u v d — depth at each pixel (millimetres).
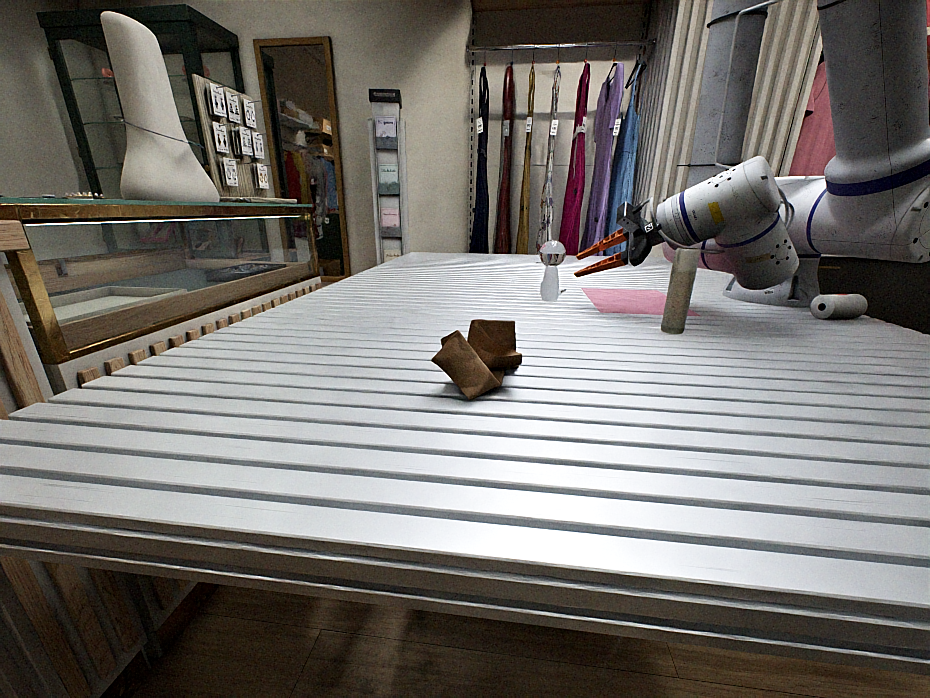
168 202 836
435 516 305
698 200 704
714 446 386
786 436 412
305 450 375
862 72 654
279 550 280
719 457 369
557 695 833
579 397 485
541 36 2337
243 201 1134
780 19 1773
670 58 1871
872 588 242
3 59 2242
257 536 282
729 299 1027
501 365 495
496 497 316
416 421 427
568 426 420
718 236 732
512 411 450
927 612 233
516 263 1675
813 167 2036
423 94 2526
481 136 2153
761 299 975
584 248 2551
